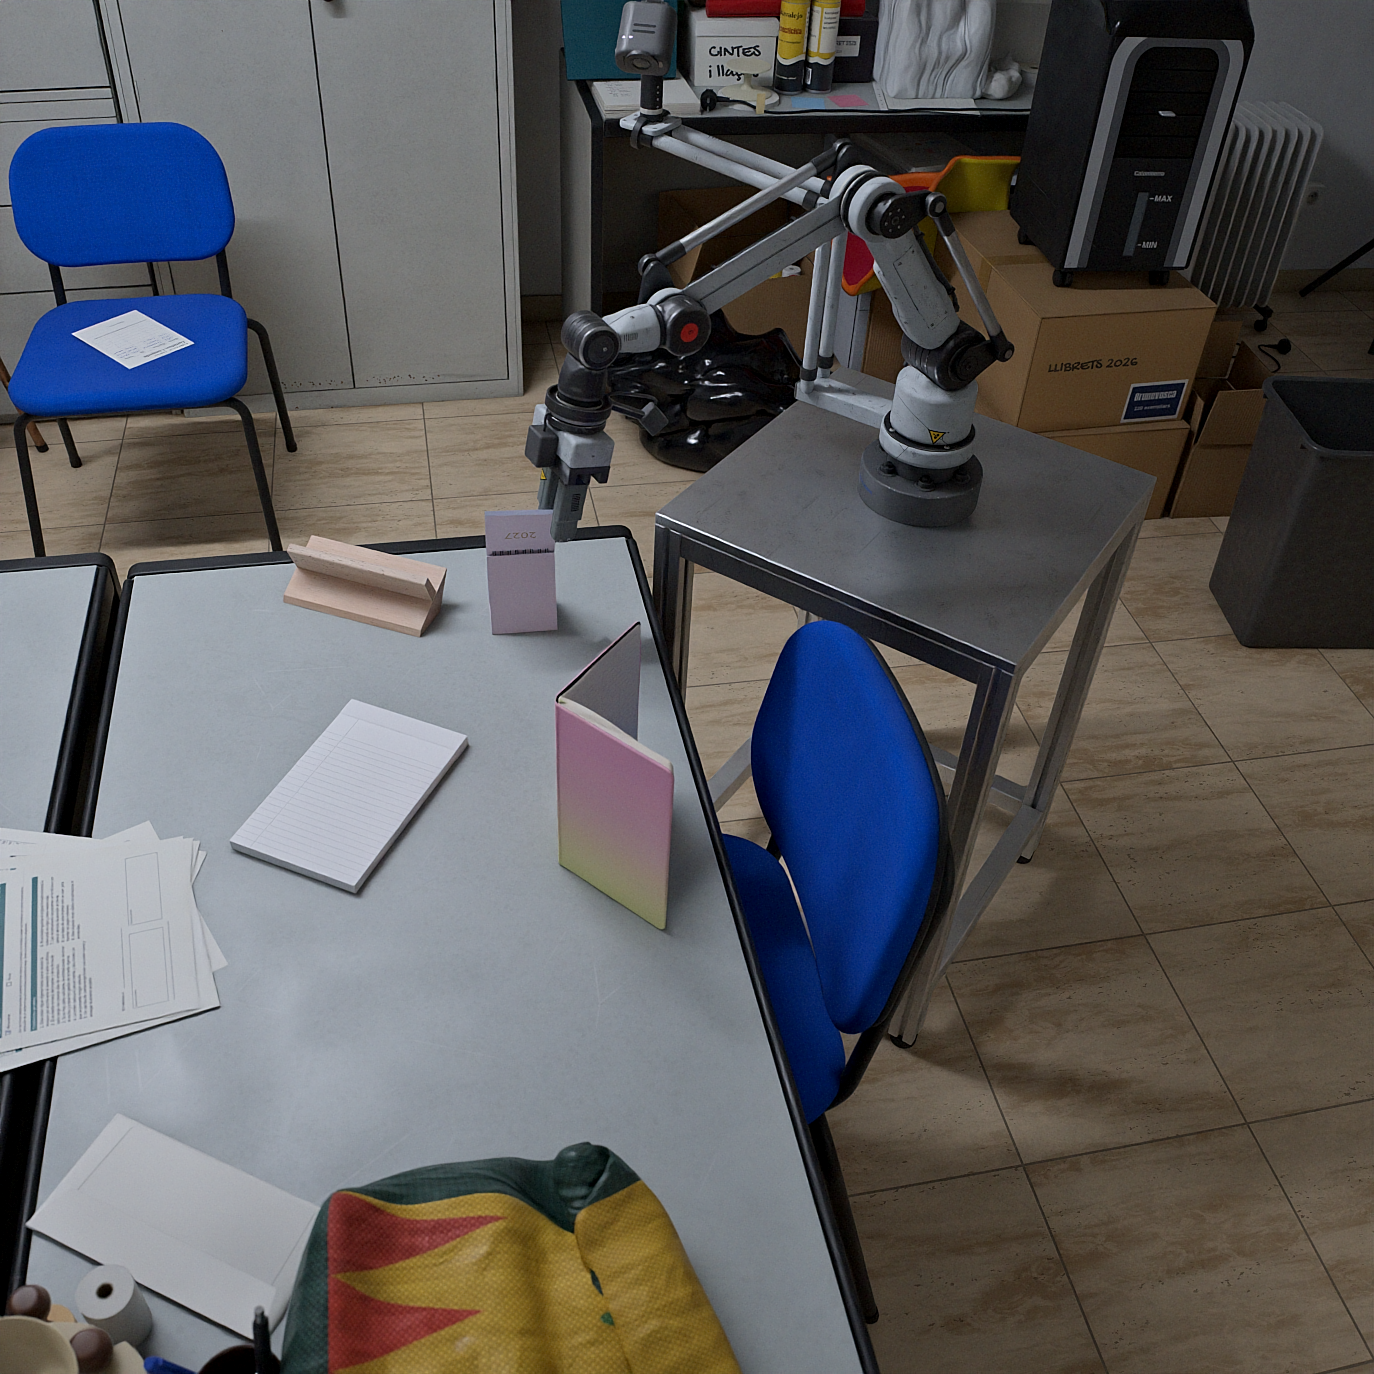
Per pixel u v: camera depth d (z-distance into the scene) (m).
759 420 3.076
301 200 2.999
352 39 2.796
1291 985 2.169
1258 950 2.220
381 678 1.505
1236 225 3.717
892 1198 1.863
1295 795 2.499
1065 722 2.112
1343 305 4.140
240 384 2.602
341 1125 1.095
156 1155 1.060
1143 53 2.511
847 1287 1.016
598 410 1.388
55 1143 1.067
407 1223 0.937
